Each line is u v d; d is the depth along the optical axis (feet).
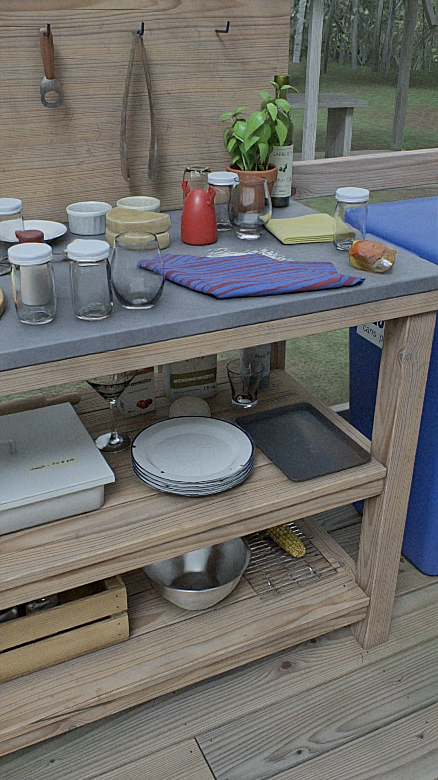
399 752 4.937
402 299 4.296
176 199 5.494
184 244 4.797
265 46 5.294
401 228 5.419
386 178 6.699
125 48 4.894
